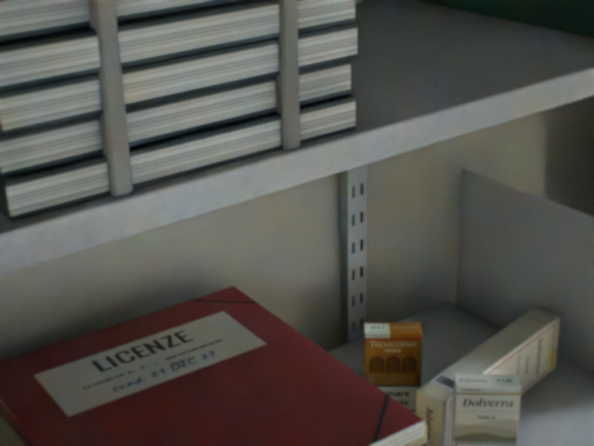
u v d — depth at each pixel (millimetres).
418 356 954
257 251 1000
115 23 490
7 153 485
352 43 590
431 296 1190
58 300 877
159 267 932
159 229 919
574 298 1024
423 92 683
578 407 979
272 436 723
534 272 1059
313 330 1084
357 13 920
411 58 767
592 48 781
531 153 1224
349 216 1046
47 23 477
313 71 584
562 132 1249
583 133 1277
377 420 738
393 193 1095
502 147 1186
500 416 867
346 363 1063
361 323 1112
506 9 876
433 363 1059
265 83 565
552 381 1022
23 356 833
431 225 1150
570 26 825
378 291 1129
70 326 892
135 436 727
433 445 910
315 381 788
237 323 876
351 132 609
